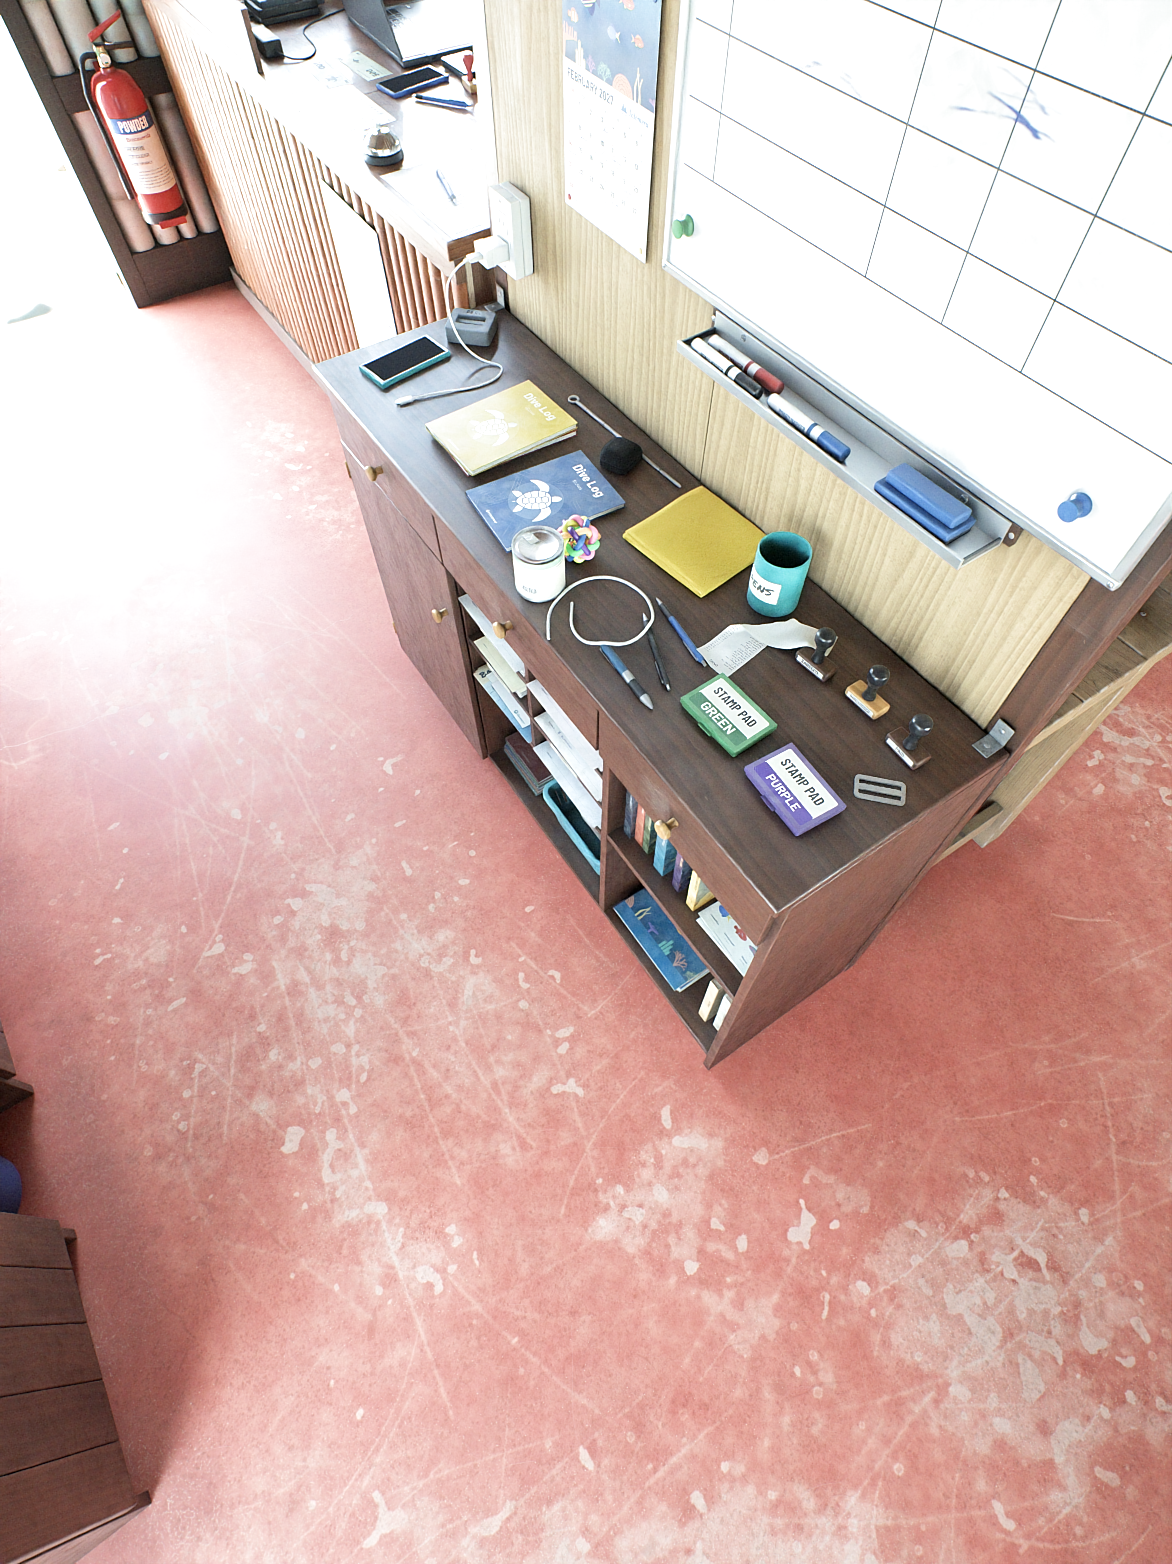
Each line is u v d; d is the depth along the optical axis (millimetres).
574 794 1550
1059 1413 1395
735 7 891
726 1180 1576
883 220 860
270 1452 1372
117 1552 1313
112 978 1791
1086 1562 1302
